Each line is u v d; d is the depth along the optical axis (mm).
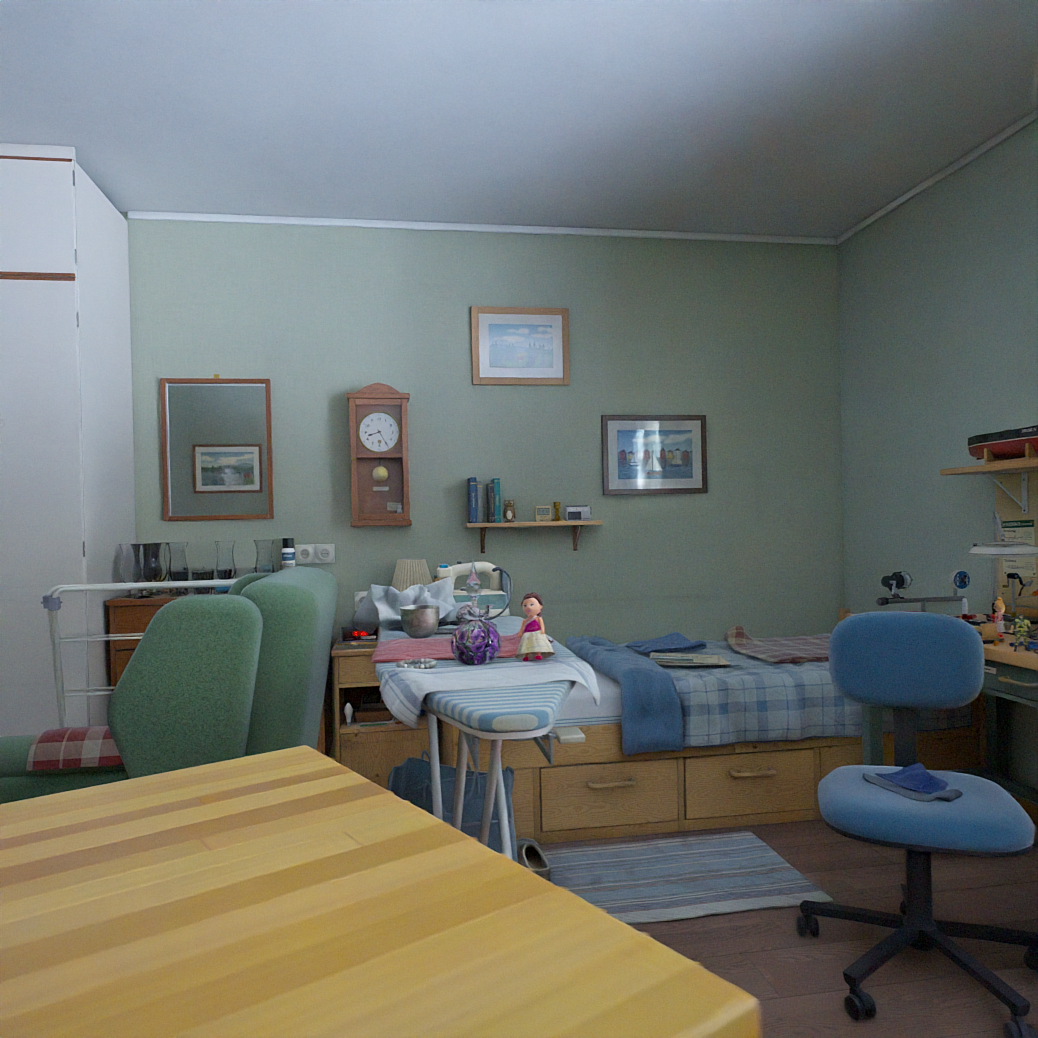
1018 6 2146
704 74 2439
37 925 450
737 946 2040
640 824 2777
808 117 2716
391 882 494
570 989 376
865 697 2149
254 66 2343
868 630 2124
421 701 1109
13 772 1823
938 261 3207
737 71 2427
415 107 2593
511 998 370
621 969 392
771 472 3860
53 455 2788
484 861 521
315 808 627
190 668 1281
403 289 3573
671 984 378
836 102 2622
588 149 2913
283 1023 355
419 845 550
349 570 3541
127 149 2833
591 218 3576
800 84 2508
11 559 2768
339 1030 349
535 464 3673
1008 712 2899
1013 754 2880
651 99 2577
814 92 2557
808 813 2878
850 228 3774
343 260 3530
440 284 3600
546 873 2378
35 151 2782
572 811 2729
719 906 2236
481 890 480
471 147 2877
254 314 3471
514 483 3658
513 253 3652
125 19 2115
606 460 3707
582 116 2675
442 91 2501
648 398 3759
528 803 2707
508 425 3652
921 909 1874
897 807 1765
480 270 3628
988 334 2951
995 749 2853
